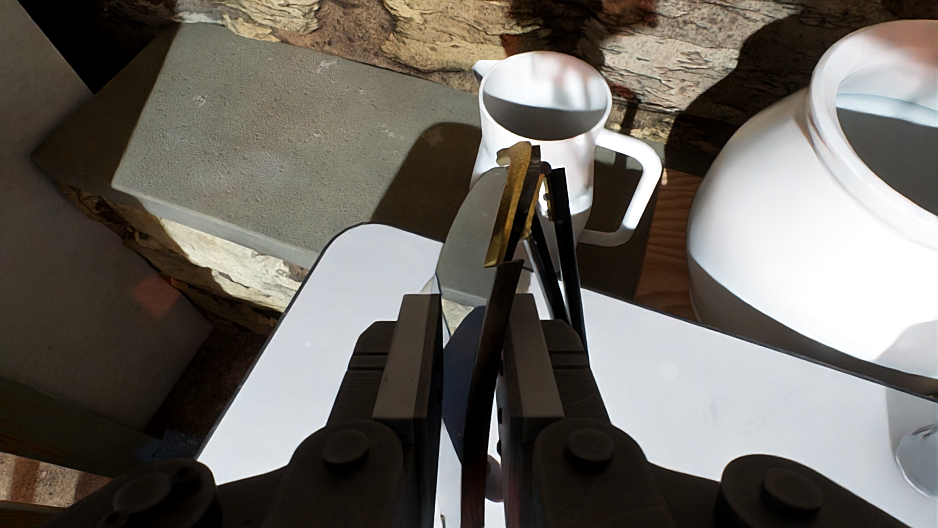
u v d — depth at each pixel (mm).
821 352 366
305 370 337
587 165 452
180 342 1081
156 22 823
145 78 745
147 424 1069
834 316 343
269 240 606
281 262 701
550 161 413
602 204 624
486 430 76
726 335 346
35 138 686
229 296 898
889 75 402
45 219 732
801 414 319
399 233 390
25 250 719
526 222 82
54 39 1006
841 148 309
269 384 332
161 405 1091
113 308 892
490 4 581
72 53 1019
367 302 361
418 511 68
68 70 699
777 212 358
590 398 72
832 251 333
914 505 293
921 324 321
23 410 741
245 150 673
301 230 609
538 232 113
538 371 71
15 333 743
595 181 642
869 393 326
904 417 318
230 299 947
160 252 826
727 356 339
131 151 674
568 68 451
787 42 506
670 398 325
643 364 336
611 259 586
